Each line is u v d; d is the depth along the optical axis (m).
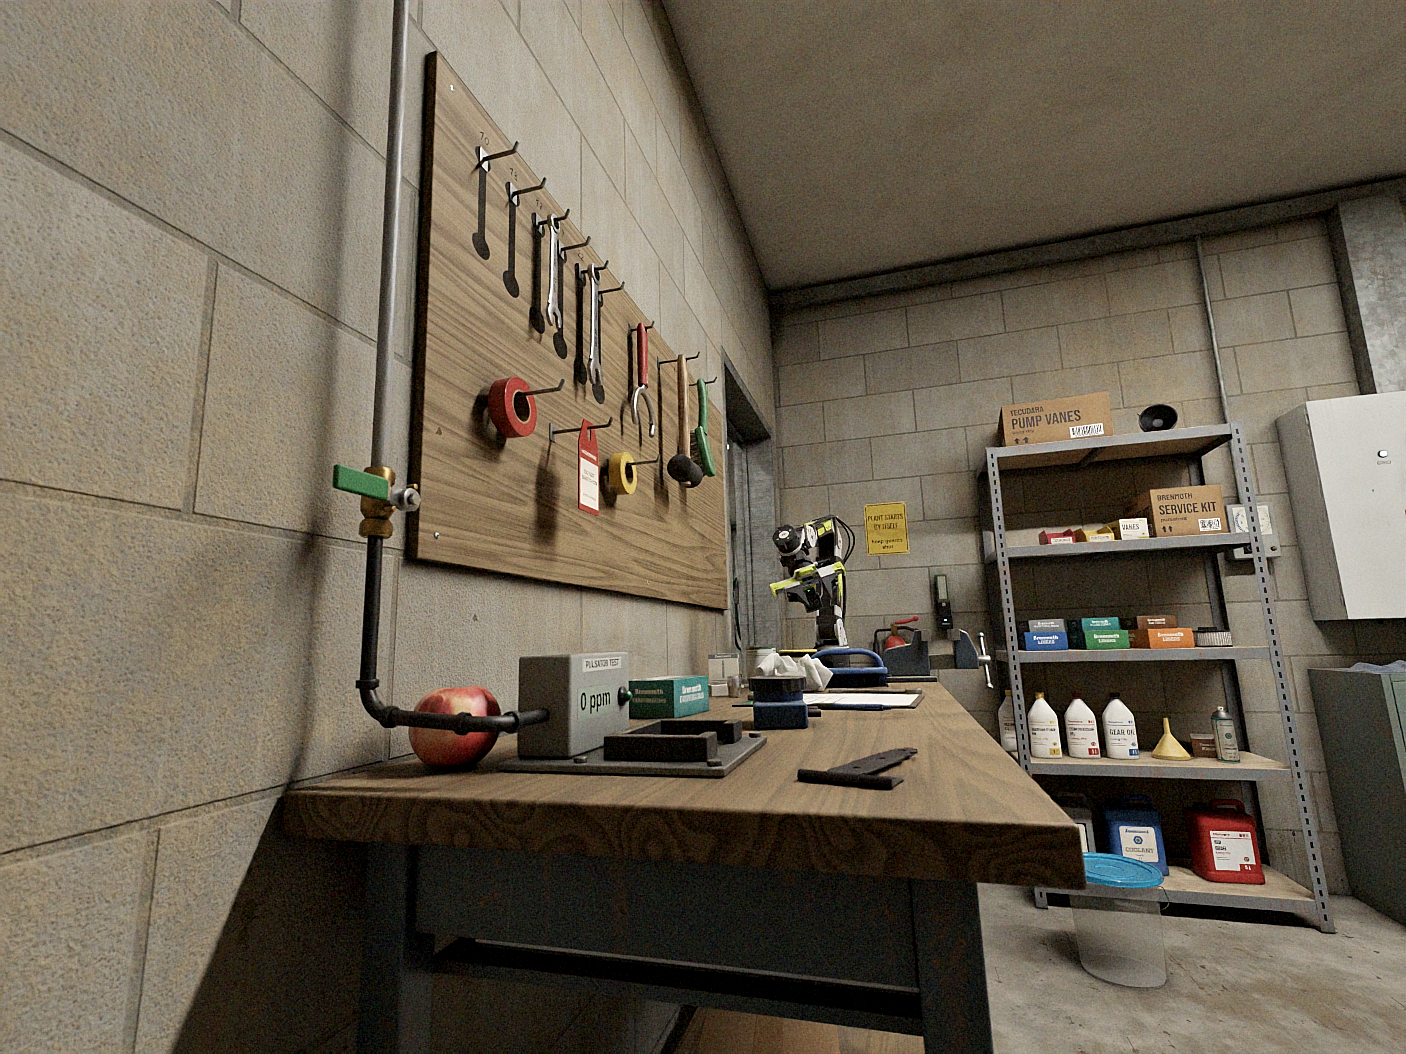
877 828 0.431
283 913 0.569
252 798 0.549
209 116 0.560
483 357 0.891
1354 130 2.564
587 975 0.565
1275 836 2.624
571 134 1.261
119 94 0.495
